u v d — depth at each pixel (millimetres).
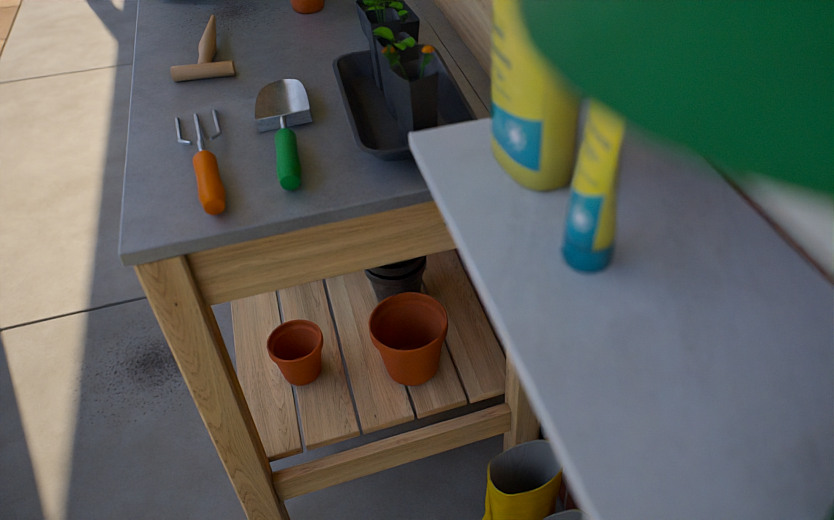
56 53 3101
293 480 1292
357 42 1289
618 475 441
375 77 1146
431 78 941
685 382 496
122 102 2770
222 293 964
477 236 617
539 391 491
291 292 1621
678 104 198
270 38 1303
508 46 598
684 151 192
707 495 431
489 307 565
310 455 1574
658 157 709
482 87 1158
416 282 1526
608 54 218
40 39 3210
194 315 948
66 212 2242
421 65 916
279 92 1142
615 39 220
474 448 1585
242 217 903
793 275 578
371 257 1014
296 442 1320
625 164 700
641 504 427
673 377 499
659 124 198
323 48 1271
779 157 182
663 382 496
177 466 1554
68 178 2383
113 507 1482
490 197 660
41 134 2595
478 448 1585
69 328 1866
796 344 522
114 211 2245
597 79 216
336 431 1337
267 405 1384
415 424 1634
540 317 544
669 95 201
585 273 580
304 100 1085
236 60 1237
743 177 183
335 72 1118
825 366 506
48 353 1802
